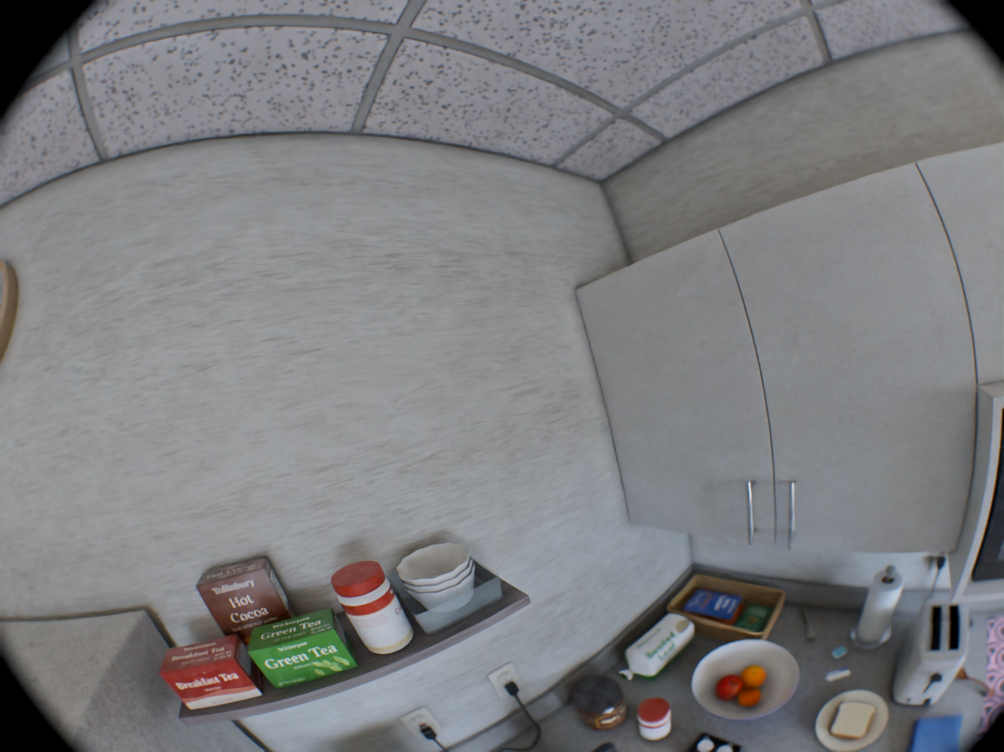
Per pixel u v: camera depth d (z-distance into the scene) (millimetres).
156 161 318
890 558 518
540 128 724
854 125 396
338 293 558
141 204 316
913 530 318
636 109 669
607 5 321
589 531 829
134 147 259
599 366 899
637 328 777
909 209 257
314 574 462
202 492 380
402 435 599
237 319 448
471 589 476
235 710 188
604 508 870
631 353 808
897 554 501
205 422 401
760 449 589
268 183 478
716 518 693
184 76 201
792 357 507
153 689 136
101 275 277
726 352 615
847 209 350
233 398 435
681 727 485
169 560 315
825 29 228
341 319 558
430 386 643
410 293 641
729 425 639
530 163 895
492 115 641
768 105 552
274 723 312
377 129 588
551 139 782
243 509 417
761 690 488
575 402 854
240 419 438
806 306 465
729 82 524
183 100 249
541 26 377
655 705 511
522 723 597
